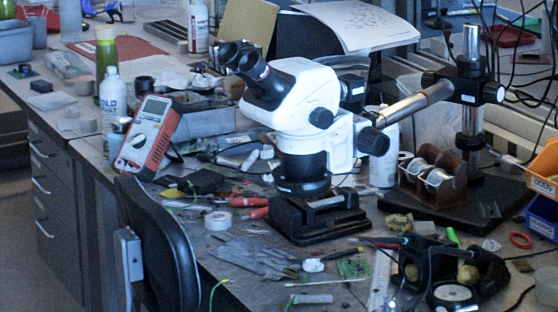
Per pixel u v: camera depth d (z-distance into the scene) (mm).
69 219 3142
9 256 4106
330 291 2131
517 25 3882
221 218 2402
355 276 2182
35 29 3712
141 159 2618
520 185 2542
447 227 2391
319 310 2063
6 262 4060
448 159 2496
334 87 2147
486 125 2869
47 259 3394
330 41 3200
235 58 2070
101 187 2888
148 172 2612
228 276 2193
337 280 2173
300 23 3227
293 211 2335
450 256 2165
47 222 3341
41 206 3374
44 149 3268
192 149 2815
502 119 2849
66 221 3170
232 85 3196
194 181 2563
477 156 2559
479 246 2101
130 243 2233
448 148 2746
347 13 3159
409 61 3253
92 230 3064
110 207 2910
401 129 2867
